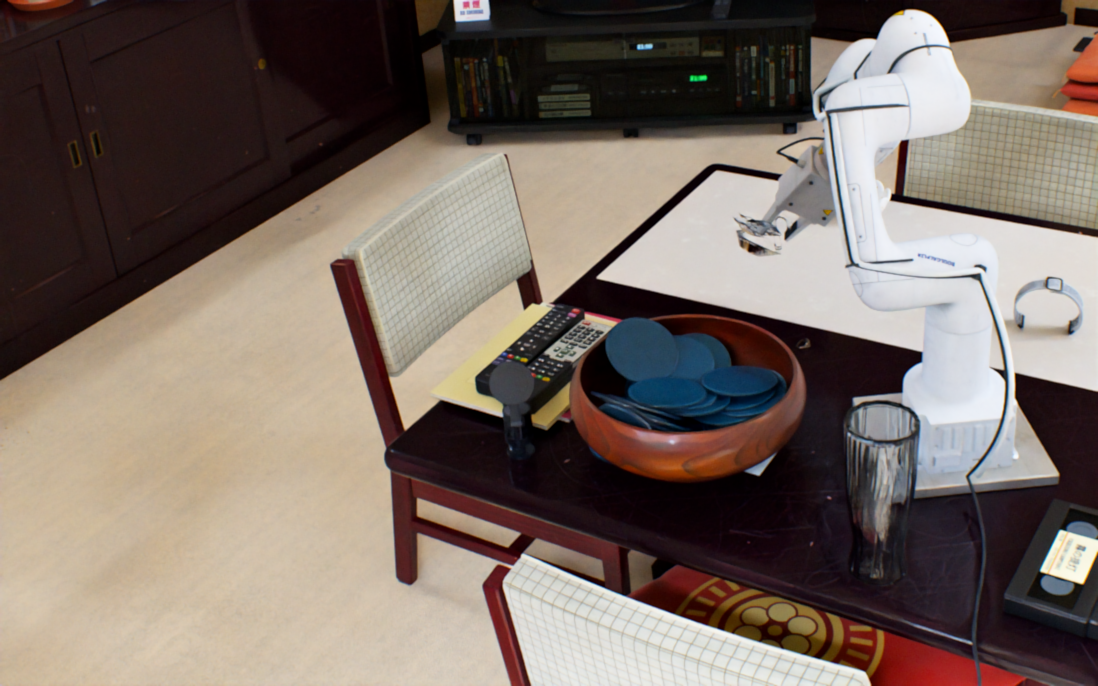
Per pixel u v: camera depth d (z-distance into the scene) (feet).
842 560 5.473
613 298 7.332
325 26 13.092
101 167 11.096
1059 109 13.720
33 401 10.397
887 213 7.943
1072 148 8.313
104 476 9.528
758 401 5.989
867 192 5.496
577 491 5.955
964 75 14.623
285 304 11.402
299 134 13.061
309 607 8.268
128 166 11.362
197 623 8.213
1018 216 7.816
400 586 8.374
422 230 7.866
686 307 7.204
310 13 12.892
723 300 7.233
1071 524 5.450
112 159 11.171
